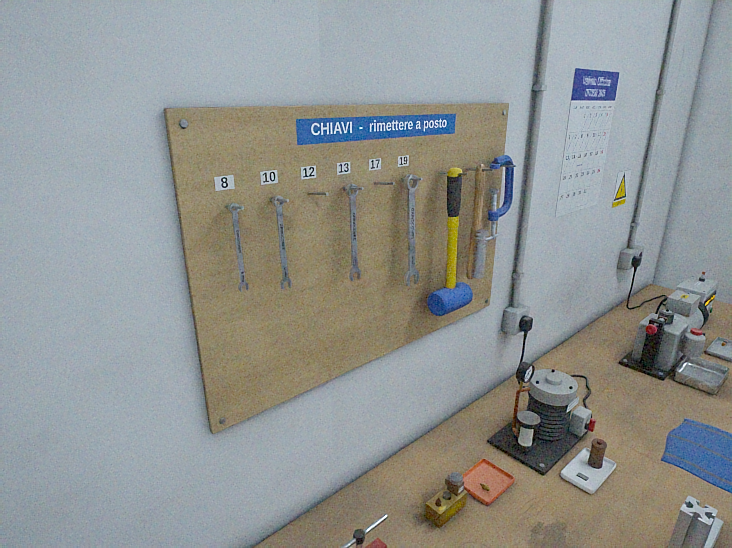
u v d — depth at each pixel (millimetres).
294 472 973
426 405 1240
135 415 709
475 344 1325
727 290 2098
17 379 591
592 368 1552
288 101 742
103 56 562
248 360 806
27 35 509
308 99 765
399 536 957
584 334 1775
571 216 1518
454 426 1281
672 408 1347
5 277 554
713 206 2064
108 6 551
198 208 677
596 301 1869
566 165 1403
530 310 1498
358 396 1045
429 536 957
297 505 1006
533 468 1126
